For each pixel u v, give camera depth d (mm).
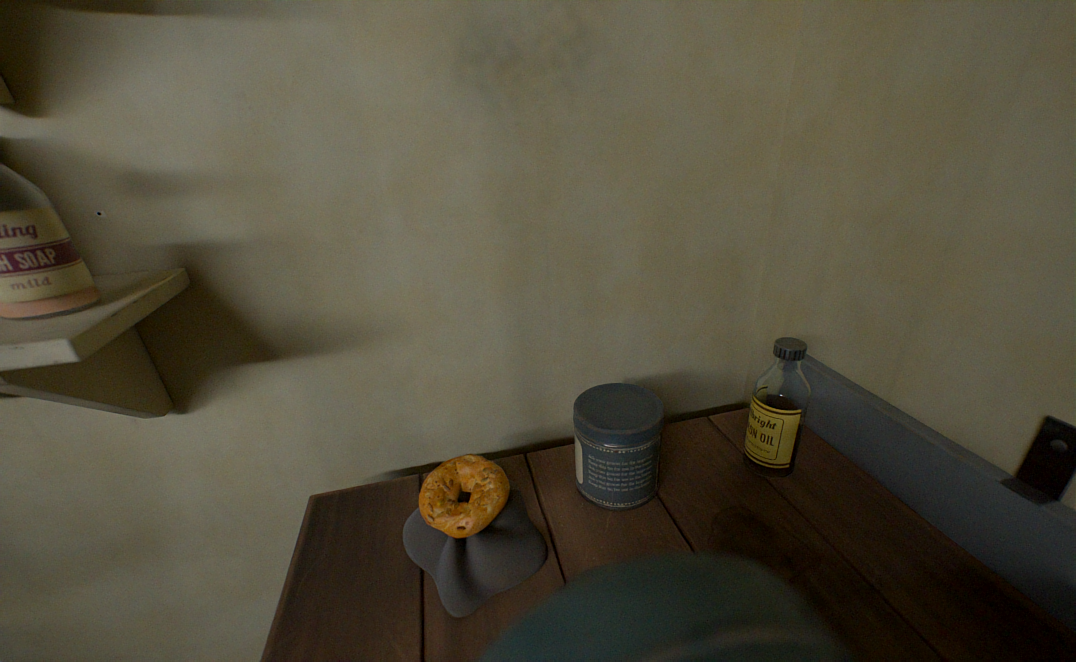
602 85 570
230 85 484
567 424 769
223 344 585
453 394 694
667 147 621
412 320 633
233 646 787
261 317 583
